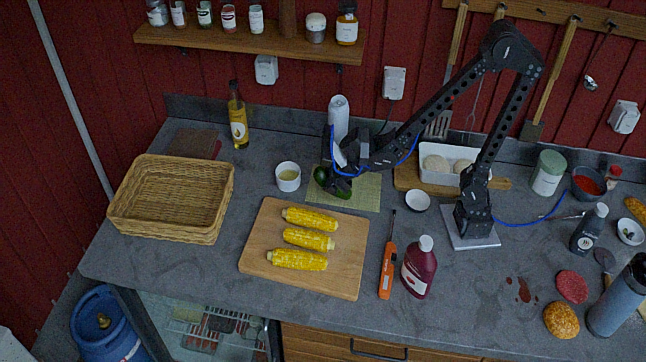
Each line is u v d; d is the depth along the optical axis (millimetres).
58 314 1691
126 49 1440
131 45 1425
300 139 1507
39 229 1551
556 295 1081
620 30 1052
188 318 1569
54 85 1545
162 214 1257
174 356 1693
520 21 1128
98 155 1861
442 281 1115
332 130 1092
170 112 1579
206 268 1136
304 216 1181
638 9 1026
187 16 1278
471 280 1117
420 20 1186
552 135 1352
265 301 1071
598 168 1370
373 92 1372
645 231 1224
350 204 1296
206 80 1465
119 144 1768
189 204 1292
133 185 1280
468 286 1104
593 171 1318
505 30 831
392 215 1255
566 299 1064
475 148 1363
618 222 1206
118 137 1741
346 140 1130
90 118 1700
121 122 1680
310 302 1070
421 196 1304
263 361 1667
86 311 1658
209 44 1175
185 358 1689
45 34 1426
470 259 1163
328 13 1225
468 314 1049
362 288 1099
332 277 1095
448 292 1092
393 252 1164
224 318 1589
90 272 1123
